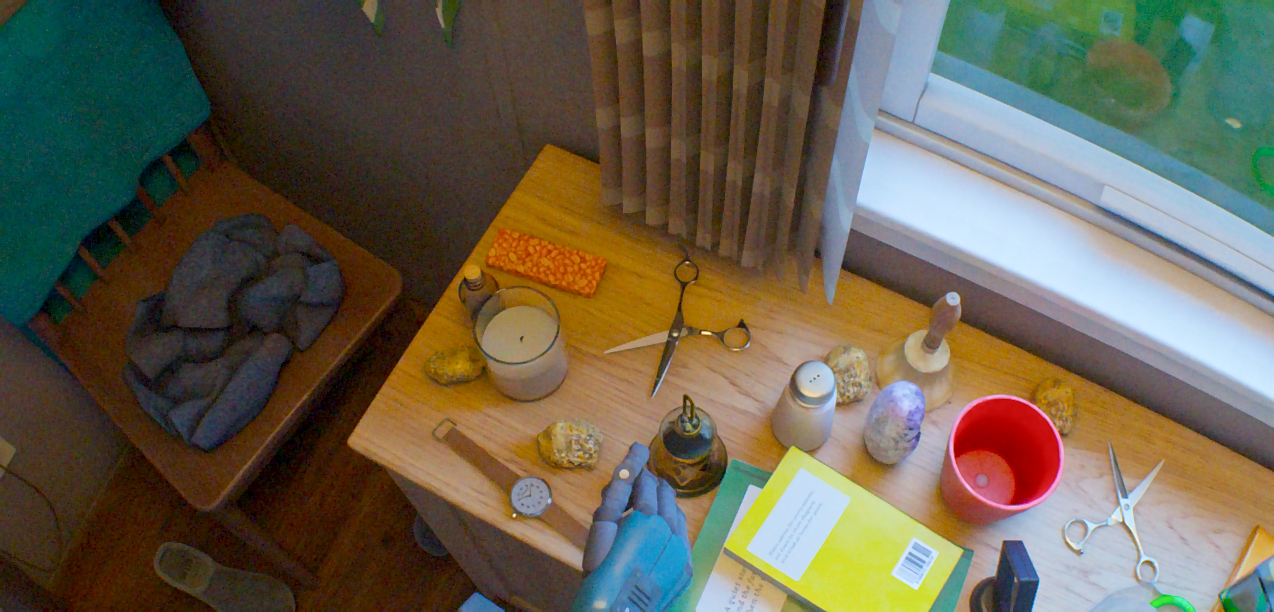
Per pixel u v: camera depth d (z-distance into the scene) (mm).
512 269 1073
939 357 964
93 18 1151
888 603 862
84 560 1675
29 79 1106
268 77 1400
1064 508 950
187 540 1695
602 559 754
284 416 1306
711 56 760
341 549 1687
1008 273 903
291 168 1646
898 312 1051
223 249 1351
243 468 1276
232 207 1457
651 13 754
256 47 1339
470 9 1033
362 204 1620
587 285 1060
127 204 1342
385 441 1005
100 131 1251
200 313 1303
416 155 1377
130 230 1528
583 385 1026
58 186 1235
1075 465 969
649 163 926
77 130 1211
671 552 772
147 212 1514
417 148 1358
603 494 840
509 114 1165
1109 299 883
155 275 1410
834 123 754
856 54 738
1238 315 871
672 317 1057
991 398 903
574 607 739
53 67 1133
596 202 1121
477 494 979
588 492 977
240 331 1340
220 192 1470
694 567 907
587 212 1116
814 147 825
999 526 945
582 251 1078
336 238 1425
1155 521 937
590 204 1120
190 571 1656
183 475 1271
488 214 1421
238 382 1250
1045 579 919
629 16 779
